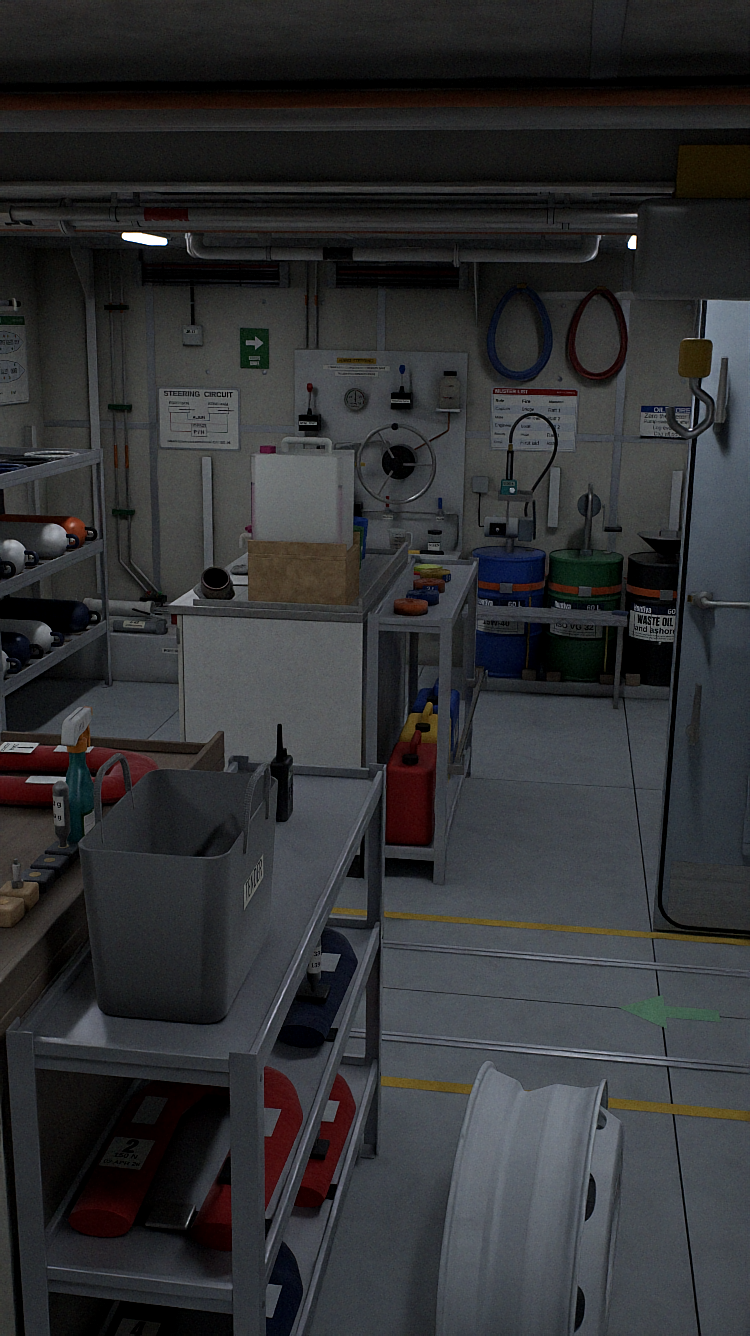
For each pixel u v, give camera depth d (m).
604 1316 2.071
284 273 6.488
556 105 1.789
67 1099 1.880
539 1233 1.974
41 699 6.176
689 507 3.552
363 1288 2.421
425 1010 3.413
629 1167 2.785
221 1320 2.068
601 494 6.561
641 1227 2.599
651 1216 2.631
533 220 3.293
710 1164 2.799
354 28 1.664
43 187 2.487
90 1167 1.901
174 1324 2.058
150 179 2.478
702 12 1.552
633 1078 3.117
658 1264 2.496
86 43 1.779
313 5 1.549
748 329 3.418
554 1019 3.379
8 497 6.509
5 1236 1.696
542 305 6.286
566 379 6.446
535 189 2.384
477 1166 2.040
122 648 6.472
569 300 6.351
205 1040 1.654
